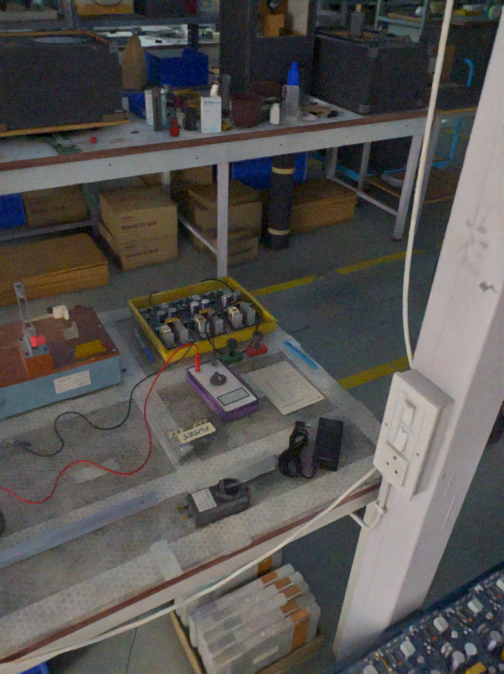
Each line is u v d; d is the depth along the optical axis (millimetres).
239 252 3239
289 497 984
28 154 2281
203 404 1170
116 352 1159
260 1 3035
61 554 879
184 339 1310
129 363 1272
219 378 1167
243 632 1353
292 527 958
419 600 1112
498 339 722
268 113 2798
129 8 2903
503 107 599
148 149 2451
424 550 983
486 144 628
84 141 2329
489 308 683
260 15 3074
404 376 812
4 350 1151
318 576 1691
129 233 3056
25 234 3265
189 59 3222
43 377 1106
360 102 2975
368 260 3373
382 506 986
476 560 1753
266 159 3833
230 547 899
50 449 1055
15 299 2834
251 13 2777
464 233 687
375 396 2368
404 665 982
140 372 1248
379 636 1064
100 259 2981
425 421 781
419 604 1125
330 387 1229
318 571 1704
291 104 2784
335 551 1762
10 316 2757
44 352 1079
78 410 1143
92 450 1056
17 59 2216
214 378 1174
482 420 824
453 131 5765
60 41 2515
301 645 1462
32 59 2241
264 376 1246
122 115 2505
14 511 940
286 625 1369
